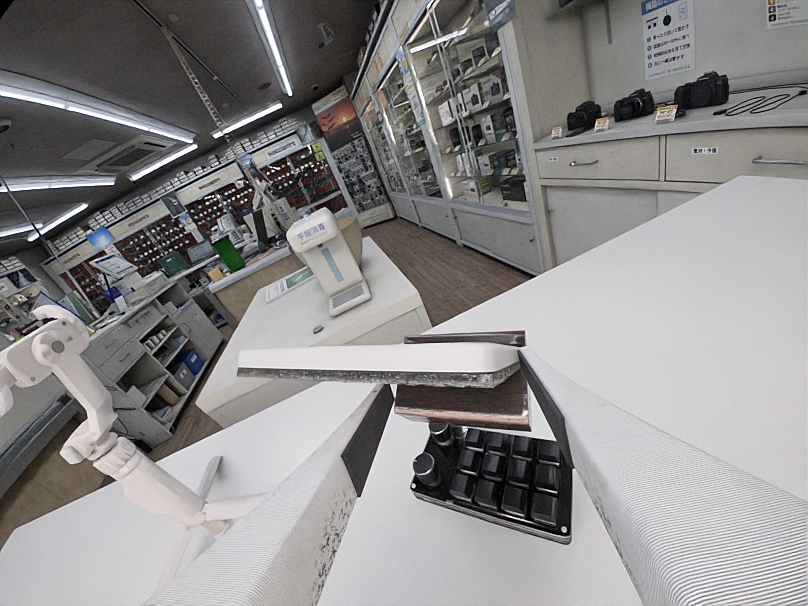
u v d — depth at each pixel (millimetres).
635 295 377
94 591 300
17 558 391
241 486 362
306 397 470
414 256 3438
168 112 2951
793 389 214
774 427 201
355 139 5023
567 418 63
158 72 2186
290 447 389
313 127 5066
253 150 4982
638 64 1158
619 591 169
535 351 366
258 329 671
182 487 275
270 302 817
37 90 1535
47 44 1299
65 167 2811
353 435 87
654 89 1151
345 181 5458
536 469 226
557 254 1703
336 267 583
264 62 2934
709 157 774
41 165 2475
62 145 2386
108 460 225
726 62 886
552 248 1712
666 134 858
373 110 4770
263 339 607
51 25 1200
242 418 529
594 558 188
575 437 58
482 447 264
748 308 292
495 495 223
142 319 2472
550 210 1554
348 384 457
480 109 1920
